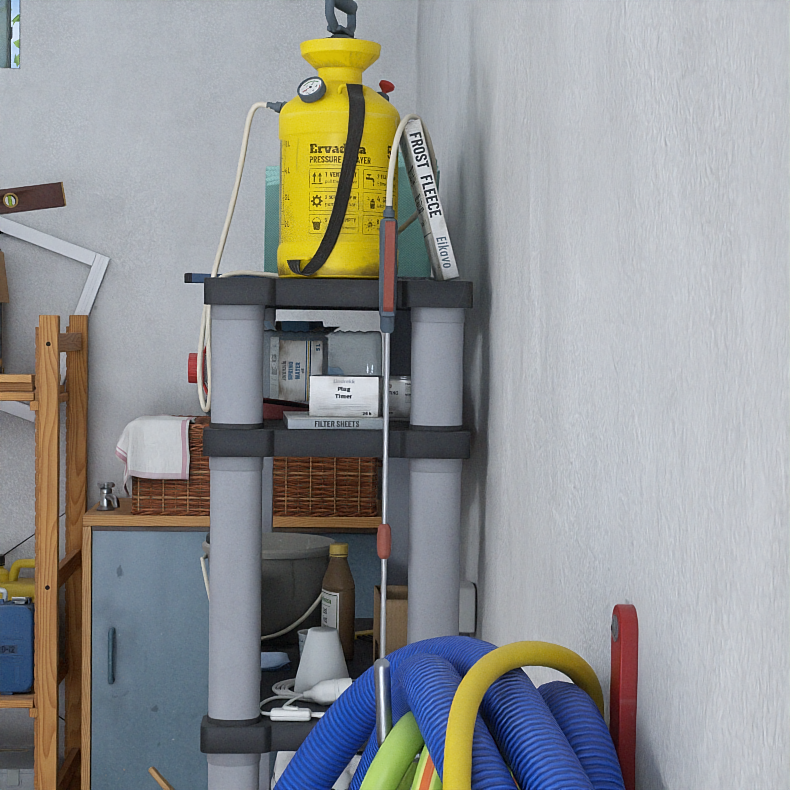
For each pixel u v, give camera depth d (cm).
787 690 91.7
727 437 105.2
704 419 112.5
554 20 181.6
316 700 252.1
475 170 267.3
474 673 126.2
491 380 243.7
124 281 417.3
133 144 416.3
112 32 415.1
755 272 99.6
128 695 383.2
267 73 417.2
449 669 131.9
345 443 239.3
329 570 288.1
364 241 240.6
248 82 417.0
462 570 284.2
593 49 158.9
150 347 418.7
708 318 111.5
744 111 102.2
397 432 239.6
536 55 198.3
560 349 172.9
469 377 275.7
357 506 384.2
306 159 240.2
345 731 156.8
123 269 417.1
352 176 239.1
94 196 416.0
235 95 417.0
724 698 104.7
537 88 194.0
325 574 289.7
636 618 134.1
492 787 117.7
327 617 287.5
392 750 131.9
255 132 417.6
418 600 241.4
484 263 252.4
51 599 368.5
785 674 92.1
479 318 257.6
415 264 294.3
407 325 321.6
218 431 237.0
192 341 419.1
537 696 128.3
